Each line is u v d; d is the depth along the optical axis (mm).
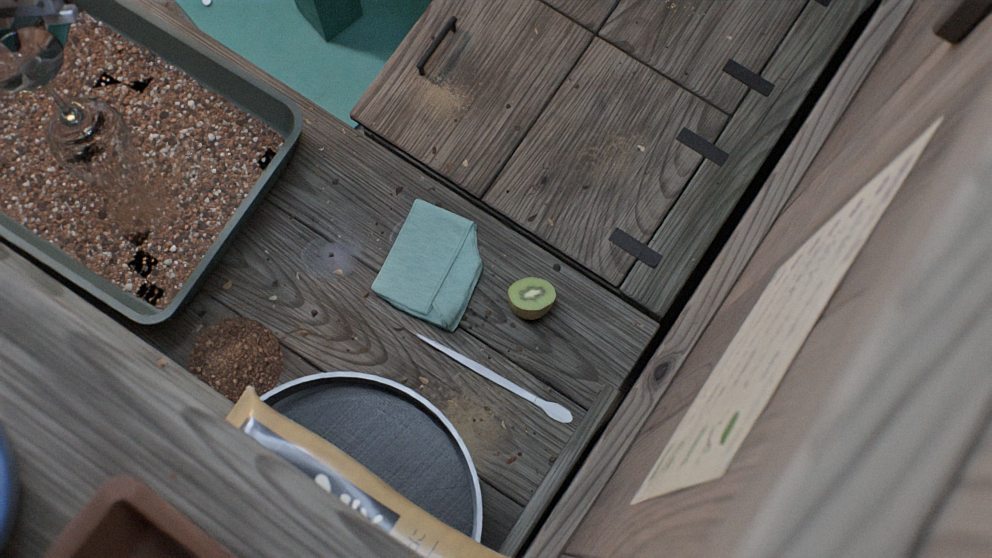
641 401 1130
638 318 1356
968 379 229
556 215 1509
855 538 222
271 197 1390
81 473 565
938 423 227
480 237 1378
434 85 1550
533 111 1542
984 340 230
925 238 240
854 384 229
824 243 654
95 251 1369
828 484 224
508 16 1572
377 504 837
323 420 1330
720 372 752
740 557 223
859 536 222
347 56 2297
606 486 1110
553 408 1331
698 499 521
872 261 476
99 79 1420
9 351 579
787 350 536
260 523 559
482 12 1574
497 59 1558
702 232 1504
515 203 1513
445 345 1349
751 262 1144
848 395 229
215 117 1403
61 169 1394
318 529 559
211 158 1396
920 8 1113
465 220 1360
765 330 654
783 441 249
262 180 1306
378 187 1393
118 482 500
